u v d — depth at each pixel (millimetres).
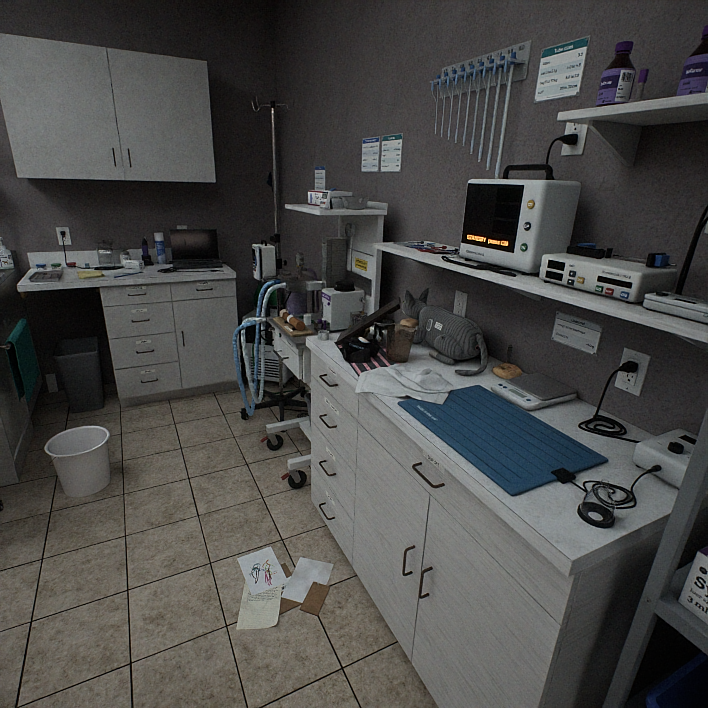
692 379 1058
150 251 3231
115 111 2876
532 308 1452
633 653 805
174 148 2832
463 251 1423
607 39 1127
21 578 1767
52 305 3088
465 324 1530
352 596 1733
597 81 1164
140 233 3180
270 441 2603
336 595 1735
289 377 3397
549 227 1179
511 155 1444
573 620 843
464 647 1122
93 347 3174
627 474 992
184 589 1741
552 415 1238
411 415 1213
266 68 3187
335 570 1846
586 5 1163
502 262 1282
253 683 1425
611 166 1161
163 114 2746
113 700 1367
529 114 1363
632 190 1122
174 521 2081
